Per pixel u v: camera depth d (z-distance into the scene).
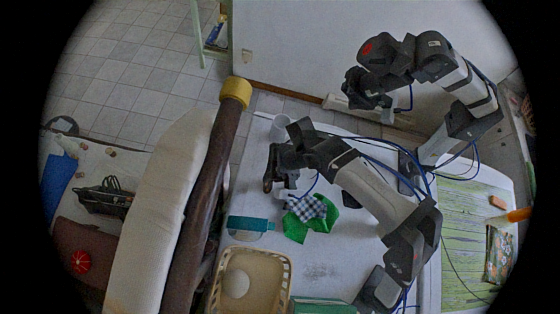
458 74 0.360
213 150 0.203
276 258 0.631
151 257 0.157
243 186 0.700
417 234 0.318
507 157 1.334
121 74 1.794
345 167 0.410
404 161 0.858
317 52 1.578
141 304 0.143
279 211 0.694
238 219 0.415
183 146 0.197
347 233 0.713
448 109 1.862
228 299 0.572
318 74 1.775
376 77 0.444
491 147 1.485
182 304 0.155
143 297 0.145
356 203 0.750
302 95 2.025
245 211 0.672
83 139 0.835
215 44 1.796
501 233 0.842
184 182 0.183
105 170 0.810
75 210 0.734
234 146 1.771
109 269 0.613
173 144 0.198
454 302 0.687
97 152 0.831
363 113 2.041
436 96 1.752
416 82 1.662
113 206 0.689
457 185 0.880
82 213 0.737
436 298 0.683
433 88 1.680
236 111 0.227
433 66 0.350
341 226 0.718
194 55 2.025
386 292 0.489
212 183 0.193
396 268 0.370
